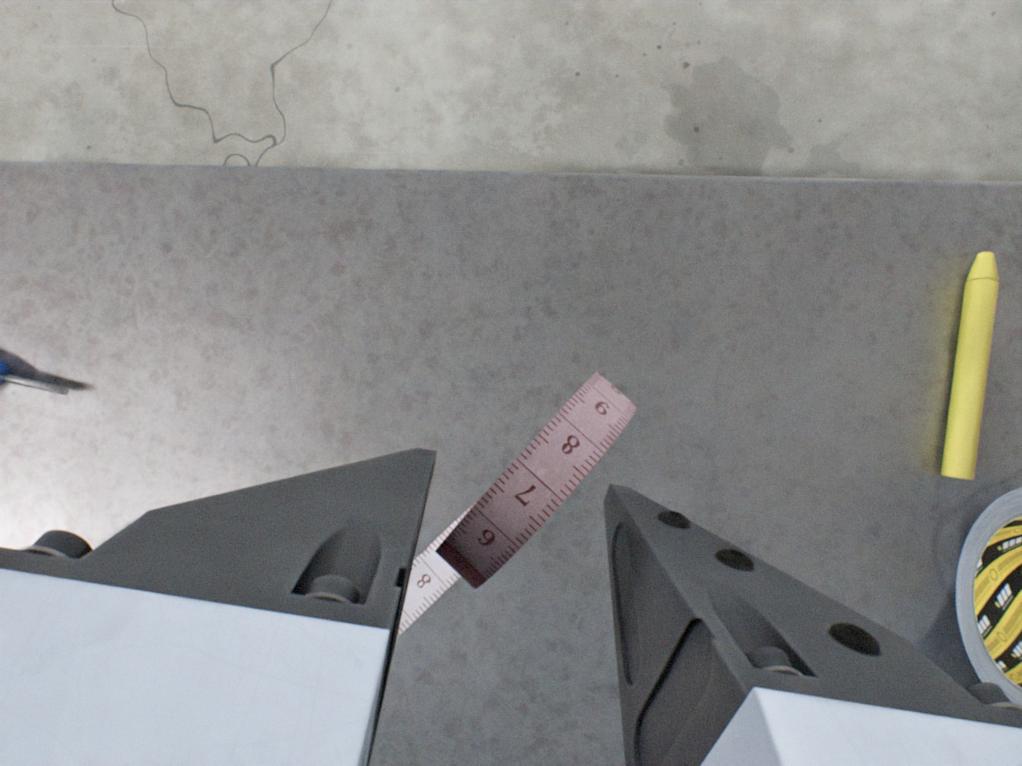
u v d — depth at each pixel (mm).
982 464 285
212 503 77
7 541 314
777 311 292
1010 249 286
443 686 298
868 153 1169
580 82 1205
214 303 309
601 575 295
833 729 57
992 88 1157
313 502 84
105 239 313
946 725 61
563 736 294
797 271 292
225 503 77
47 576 53
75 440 312
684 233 295
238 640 52
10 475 314
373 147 1228
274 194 308
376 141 1228
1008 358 285
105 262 313
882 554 287
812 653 72
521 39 1214
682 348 294
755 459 291
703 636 73
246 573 63
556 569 296
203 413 308
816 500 289
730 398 292
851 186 291
